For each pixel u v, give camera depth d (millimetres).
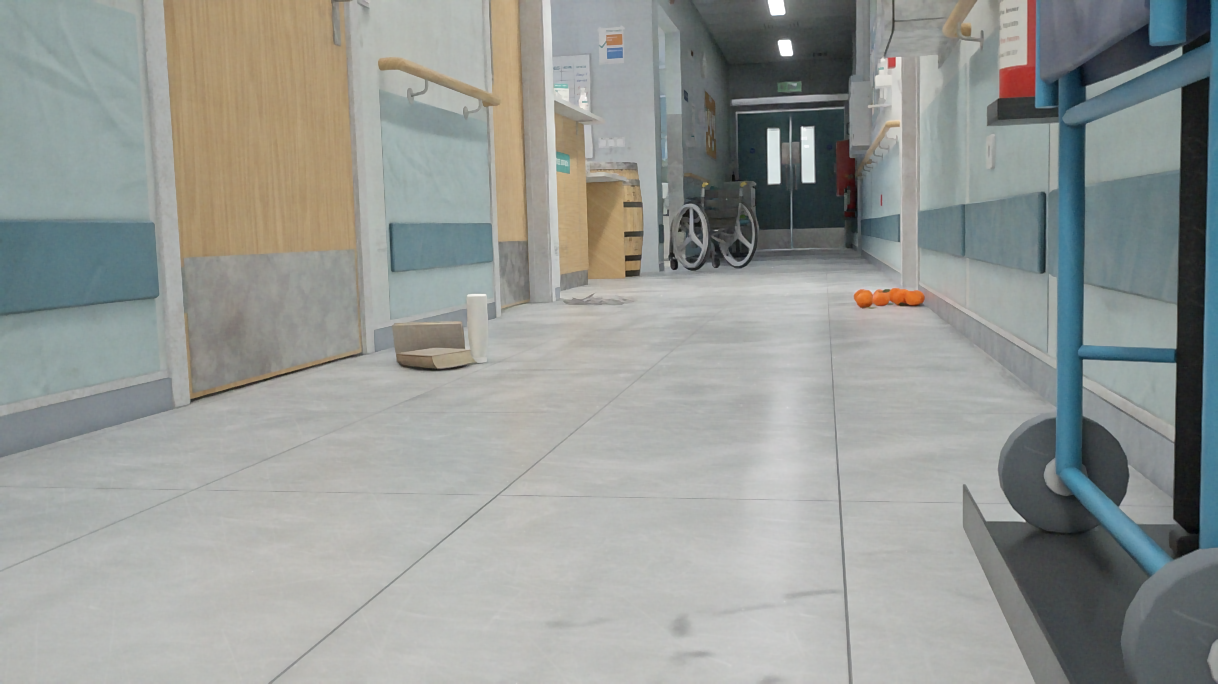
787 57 16179
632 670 882
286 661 924
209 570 1189
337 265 3205
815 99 16415
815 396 2272
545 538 1273
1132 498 1371
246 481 1628
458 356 2928
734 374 2653
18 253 1911
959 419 1956
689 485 1515
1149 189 1421
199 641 976
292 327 2930
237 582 1143
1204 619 682
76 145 2084
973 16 3162
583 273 7414
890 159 7076
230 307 2625
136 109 2268
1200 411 1082
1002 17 1887
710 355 3068
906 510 1348
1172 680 689
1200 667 685
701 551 1203
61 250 2019
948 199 3829
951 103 3707
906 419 1973
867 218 10866
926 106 4618
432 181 3985
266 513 1431
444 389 2548
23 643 985
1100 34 855
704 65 12941
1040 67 1091
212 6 2563
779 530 1277
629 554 1200
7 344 1902
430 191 3963
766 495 1445
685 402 2246
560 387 2521
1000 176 2702
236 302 2652
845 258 11586
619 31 9278
